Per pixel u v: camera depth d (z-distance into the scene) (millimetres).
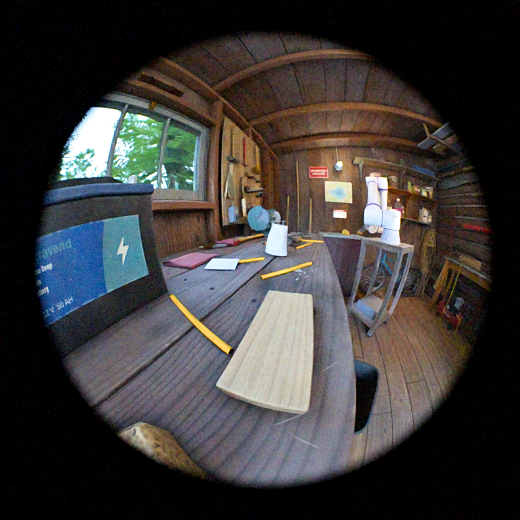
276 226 403
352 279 1482
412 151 708
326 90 398
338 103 504
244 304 181
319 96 487
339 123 812
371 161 1080
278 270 306
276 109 719
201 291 214
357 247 1355
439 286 677
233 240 627
